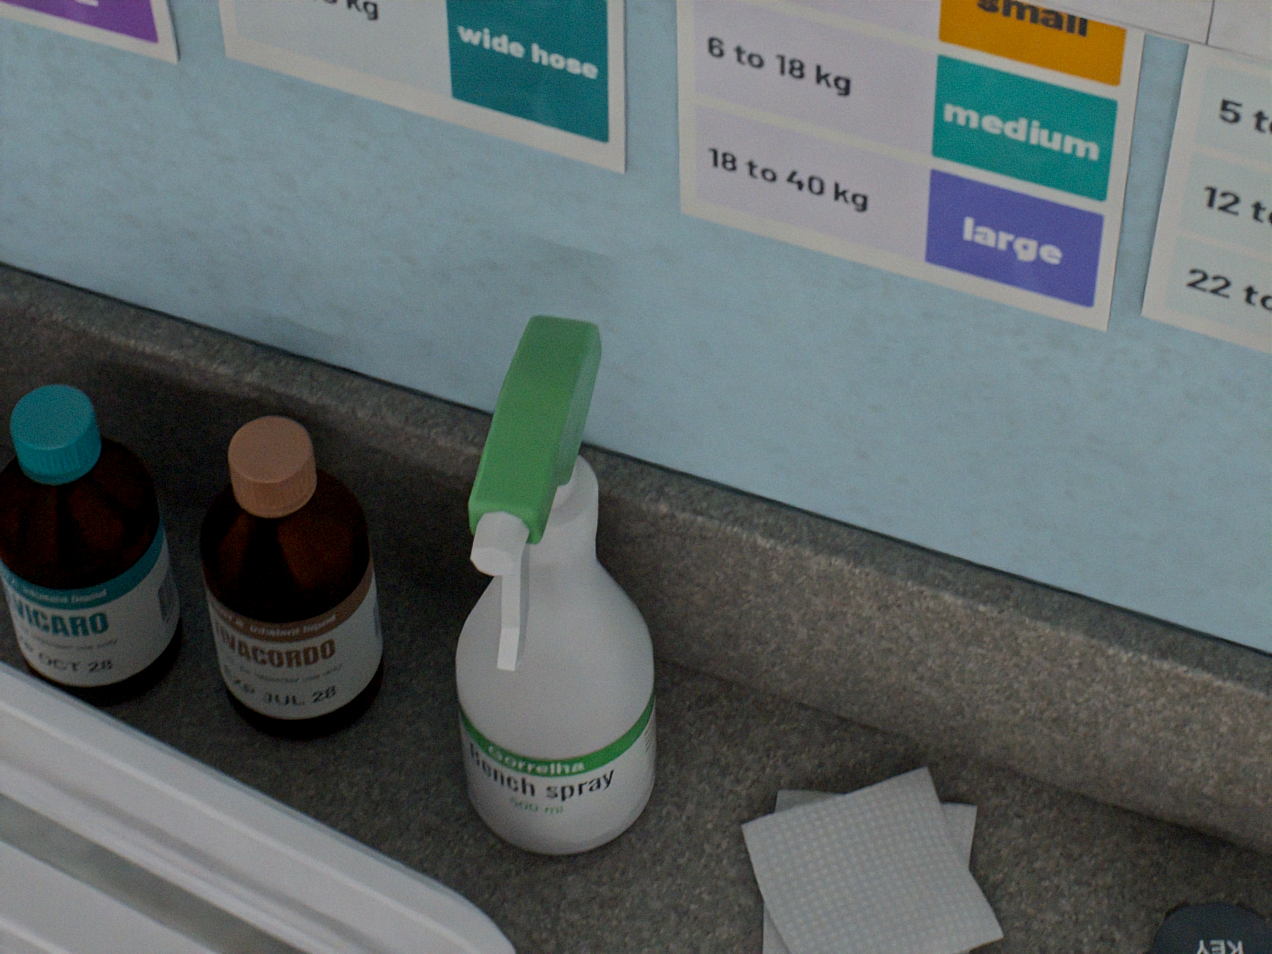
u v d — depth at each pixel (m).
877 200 1.076
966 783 1.252
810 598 1.222
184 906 1.050
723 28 1.046
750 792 1.249
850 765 1.257
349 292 1.231
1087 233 1.050
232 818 1.036
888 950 1.194
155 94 1.190
